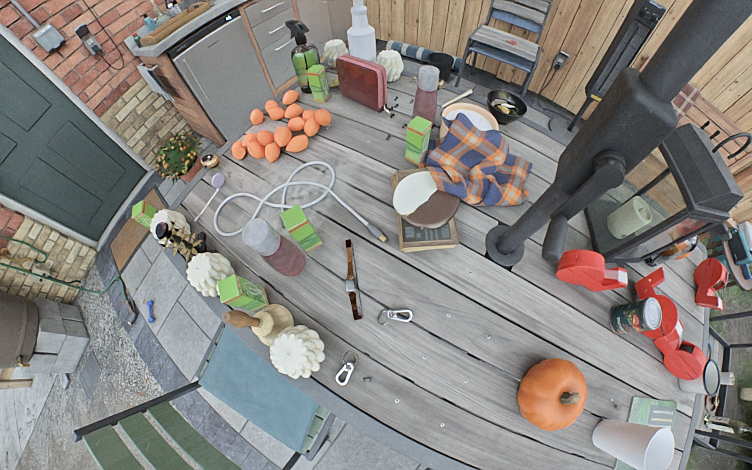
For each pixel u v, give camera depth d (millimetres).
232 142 629
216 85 1256
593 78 1103
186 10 960
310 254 483
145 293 1186
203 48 1023
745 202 845
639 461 174
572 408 273
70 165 927
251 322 334
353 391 379
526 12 1152
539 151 579
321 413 590
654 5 518
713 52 61
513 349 394
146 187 1548
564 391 290
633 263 440
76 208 1069
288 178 562
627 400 315
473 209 511
